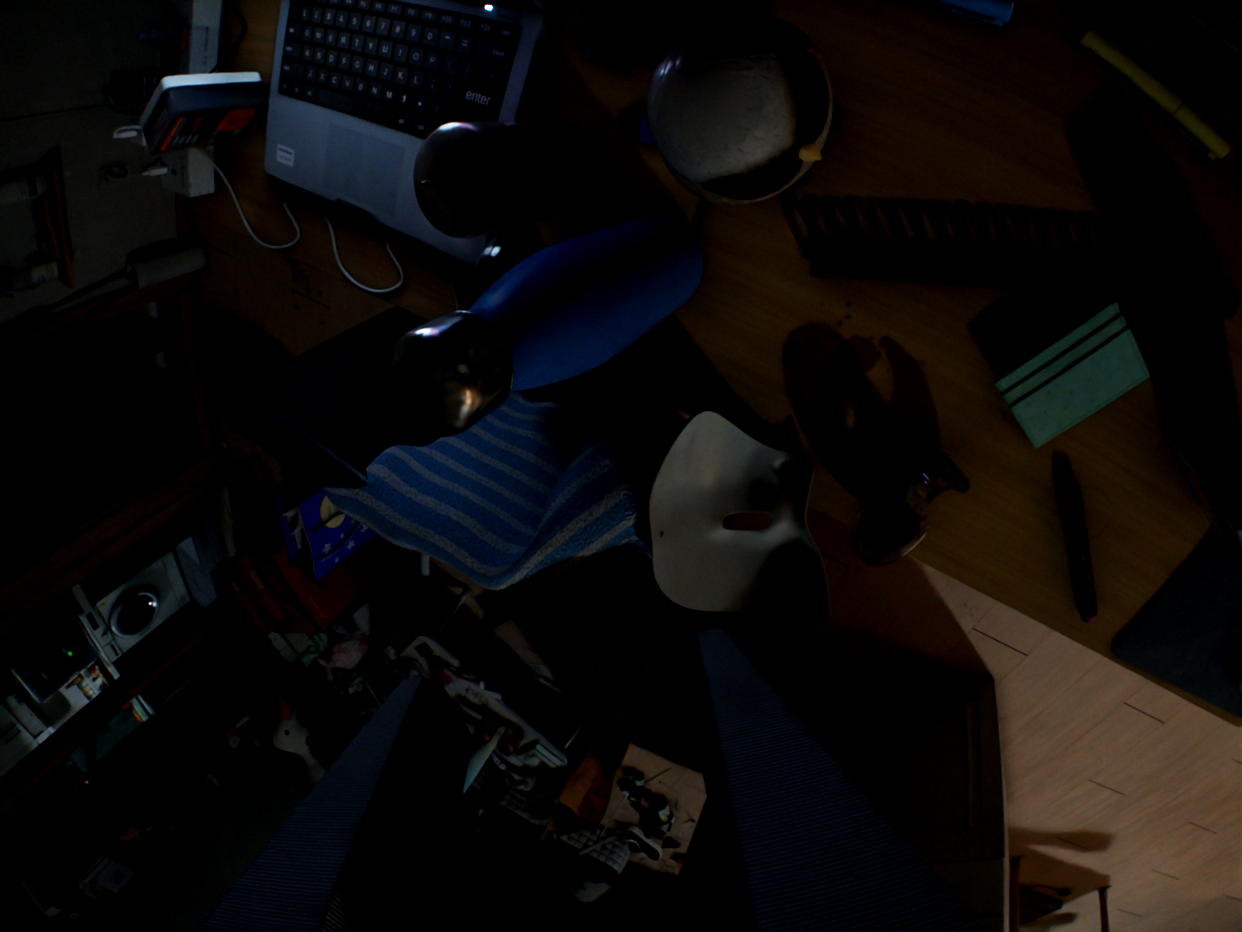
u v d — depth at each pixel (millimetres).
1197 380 288
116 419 2162
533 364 239
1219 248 248
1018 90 269
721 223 390
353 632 2265
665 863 2452
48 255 1278
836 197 350
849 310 381
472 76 386
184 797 2673
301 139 478
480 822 2077
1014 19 249
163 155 537
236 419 2167
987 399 365
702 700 55
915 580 1255
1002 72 268
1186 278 264
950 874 902
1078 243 294
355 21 396
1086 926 1591
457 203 309
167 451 2186
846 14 290
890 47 290
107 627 3006
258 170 541
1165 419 310
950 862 926
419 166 310
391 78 411
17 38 860
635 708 1907
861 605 1348
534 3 332
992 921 769
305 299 1656
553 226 441
